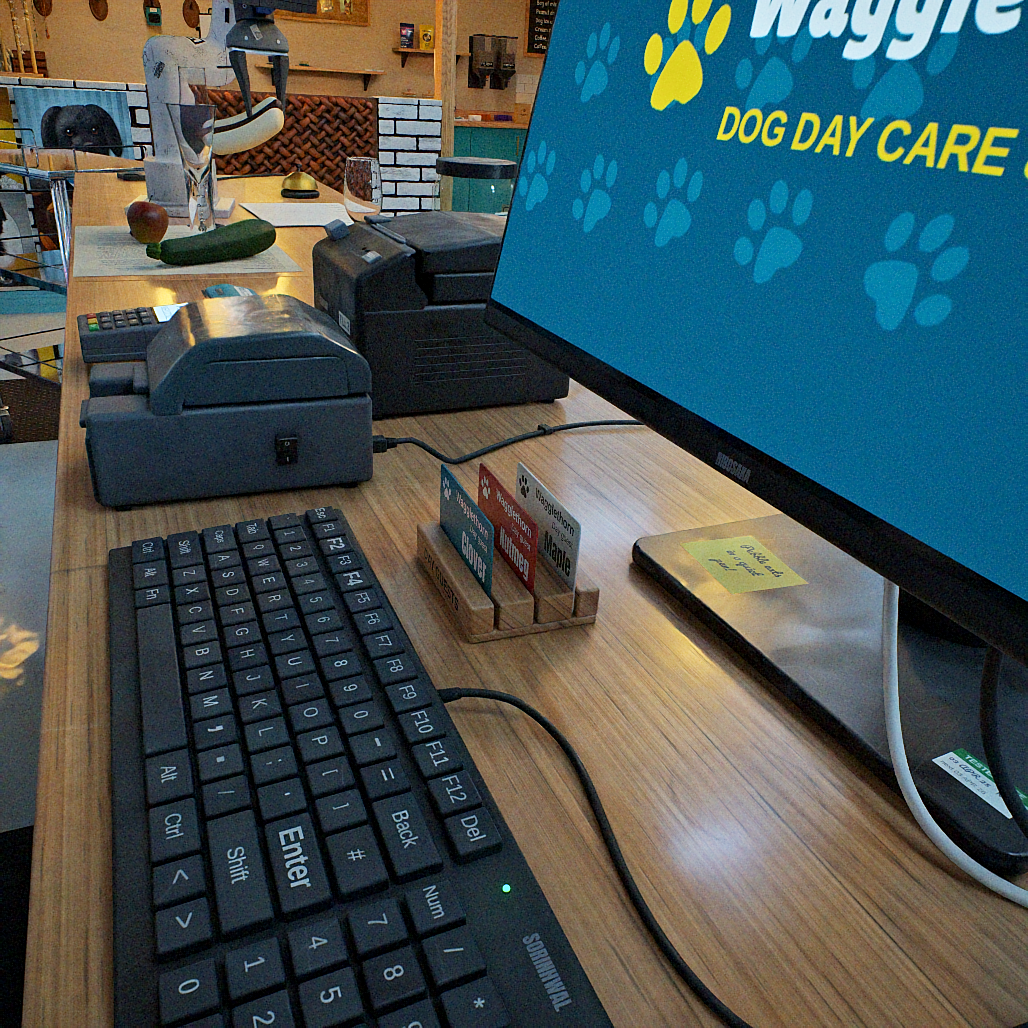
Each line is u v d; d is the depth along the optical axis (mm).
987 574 265
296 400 571
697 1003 279
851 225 317
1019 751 379
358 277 676
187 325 573
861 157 314
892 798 367
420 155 5001
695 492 638
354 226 785
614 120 455
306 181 1963
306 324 568
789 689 417
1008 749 380
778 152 351
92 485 548
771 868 330
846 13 324
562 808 352
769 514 612
